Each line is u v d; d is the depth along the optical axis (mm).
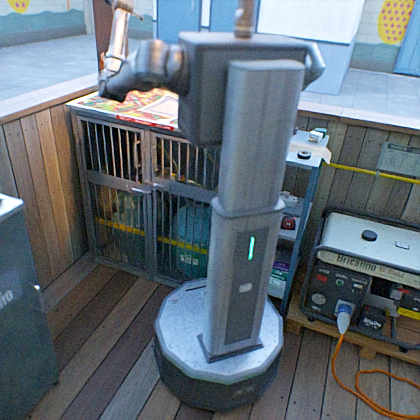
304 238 2352
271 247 1314
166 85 1111
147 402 1633
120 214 2222
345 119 1917
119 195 2304
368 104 5946
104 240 2442
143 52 1073
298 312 1993
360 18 7691
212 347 1502
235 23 1100
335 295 1836
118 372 1743
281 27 6074
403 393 1755
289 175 2189
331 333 1899
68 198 2139
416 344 1805
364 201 2102
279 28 6092
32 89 5403
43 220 1996
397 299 1756
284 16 5986
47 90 1933
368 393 1742
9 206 1160
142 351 1853
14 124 1673
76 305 2065
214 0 6210
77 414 1570
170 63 1075
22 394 1426
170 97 2003
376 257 1716
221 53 1037
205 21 6455
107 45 2211
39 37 8429
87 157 2070
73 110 1872
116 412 1588
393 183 2001
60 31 8955
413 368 1873
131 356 1818
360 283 1753
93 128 2059
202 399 1543
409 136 1867
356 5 5579
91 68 6717
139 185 1951
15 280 1246
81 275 2263
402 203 2033
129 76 1152
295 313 1985
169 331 1631
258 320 1505
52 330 1916
